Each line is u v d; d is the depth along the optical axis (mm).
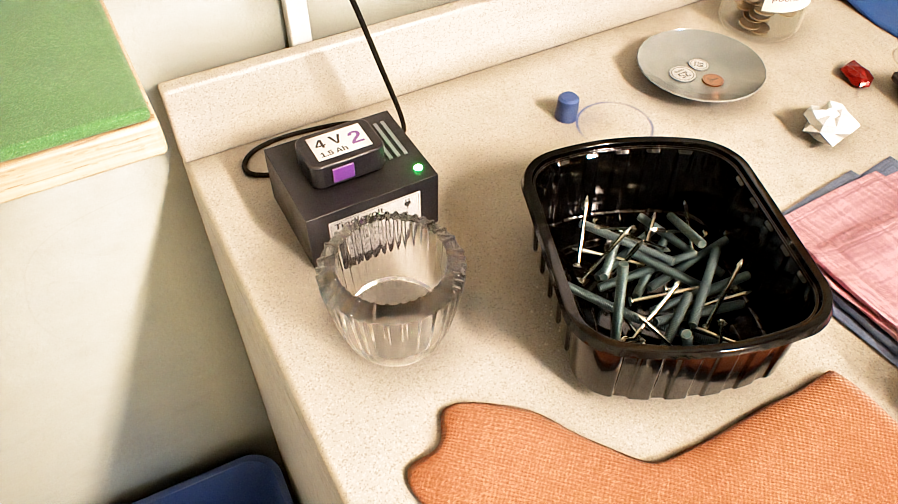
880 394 468
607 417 455
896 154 624
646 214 568
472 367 479
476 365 480
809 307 439
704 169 538
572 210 560
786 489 416
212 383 868
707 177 540
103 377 774
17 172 310
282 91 606
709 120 652
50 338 705
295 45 611
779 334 410
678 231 535
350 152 512
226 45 594
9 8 375
